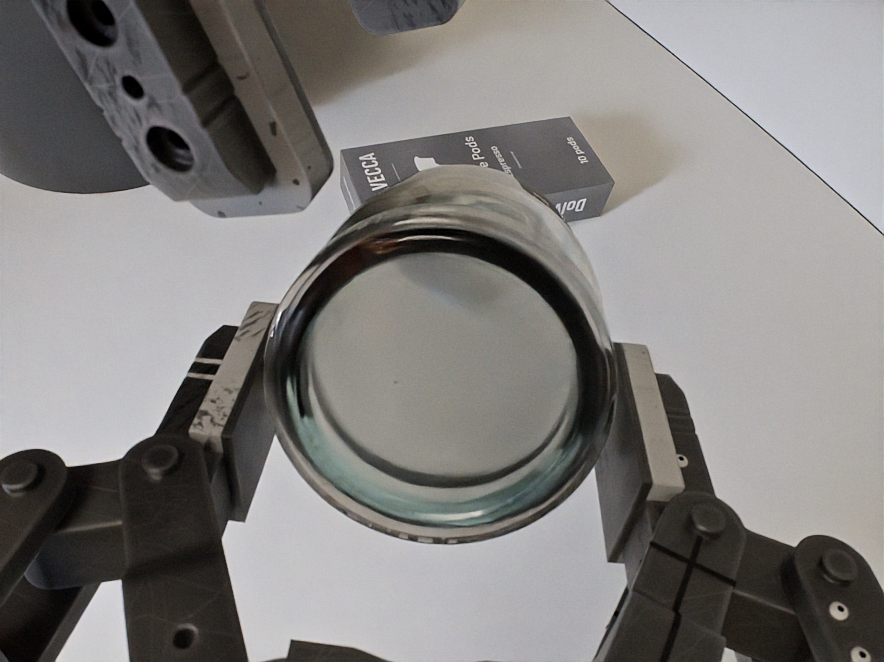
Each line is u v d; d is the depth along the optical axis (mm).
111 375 398
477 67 620
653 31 687
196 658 67
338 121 553
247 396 107
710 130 610
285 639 327
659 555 89
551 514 382
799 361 467
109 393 391
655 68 657
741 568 93
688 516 94
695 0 628
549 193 478
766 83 600
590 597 357
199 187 80
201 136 72
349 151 479
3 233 449
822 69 548
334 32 627
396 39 631
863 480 417
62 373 395
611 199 538
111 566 95
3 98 391
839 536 393
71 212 466
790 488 408
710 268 508
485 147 498
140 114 73
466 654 333
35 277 431
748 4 582
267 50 74
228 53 72
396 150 485
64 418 379
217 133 73
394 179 467
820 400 450
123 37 66
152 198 482
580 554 370
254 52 72
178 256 455
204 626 70
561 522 380
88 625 318
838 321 494
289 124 78
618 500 111
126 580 74
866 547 390
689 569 87
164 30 66
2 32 348
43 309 418
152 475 91
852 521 399
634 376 119
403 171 473
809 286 511
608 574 365
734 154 594
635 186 551
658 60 667
